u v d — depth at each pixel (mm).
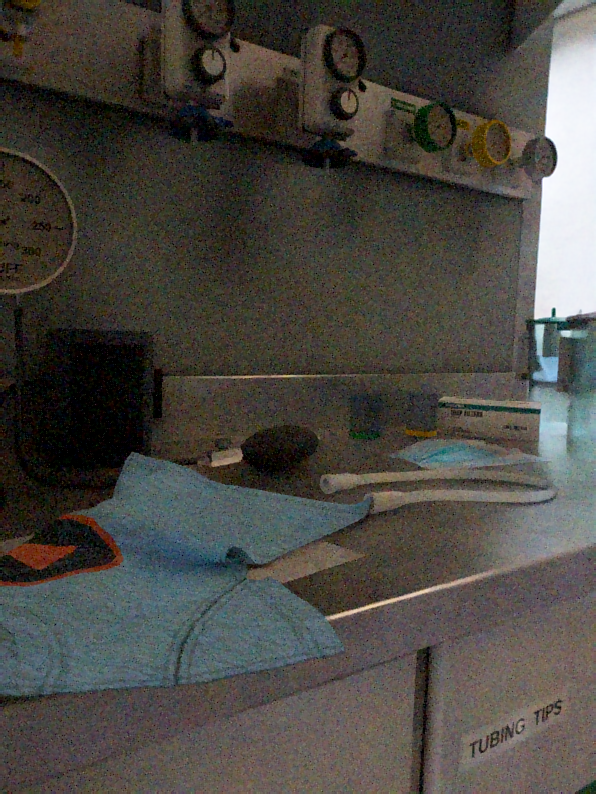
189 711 289
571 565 451
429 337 1088
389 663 370
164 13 697
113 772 280
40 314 734
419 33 1009
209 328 855
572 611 473
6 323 715
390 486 622
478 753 423
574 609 474
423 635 372
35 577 342
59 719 256
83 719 261
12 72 677
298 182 911
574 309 3477
